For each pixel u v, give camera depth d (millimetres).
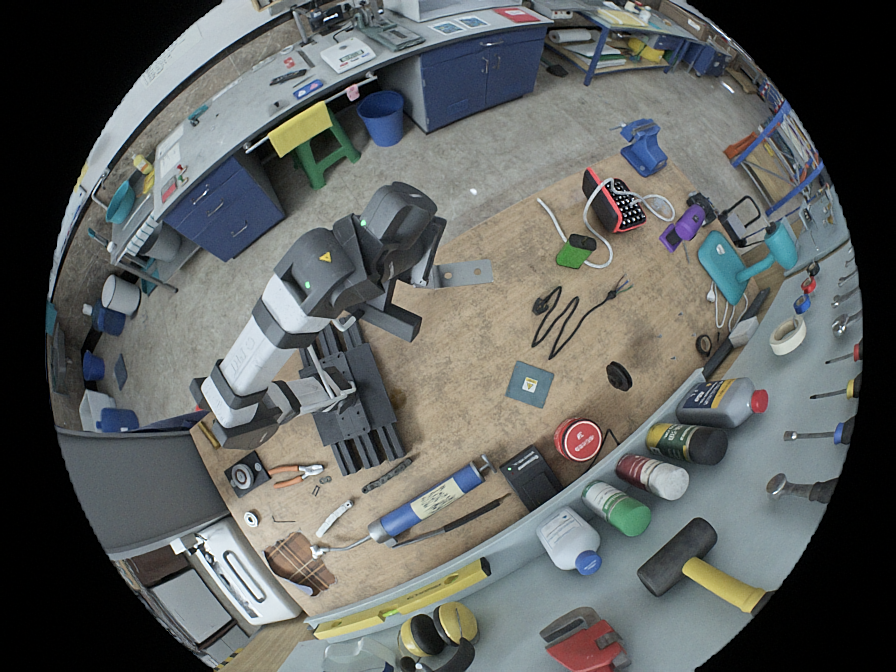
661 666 136
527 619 386
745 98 2290
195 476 768
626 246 891
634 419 811
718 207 1876
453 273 563
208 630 974
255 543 752
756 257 1281
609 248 882
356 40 1090
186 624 824
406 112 1930
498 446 806
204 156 1054
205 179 1103
